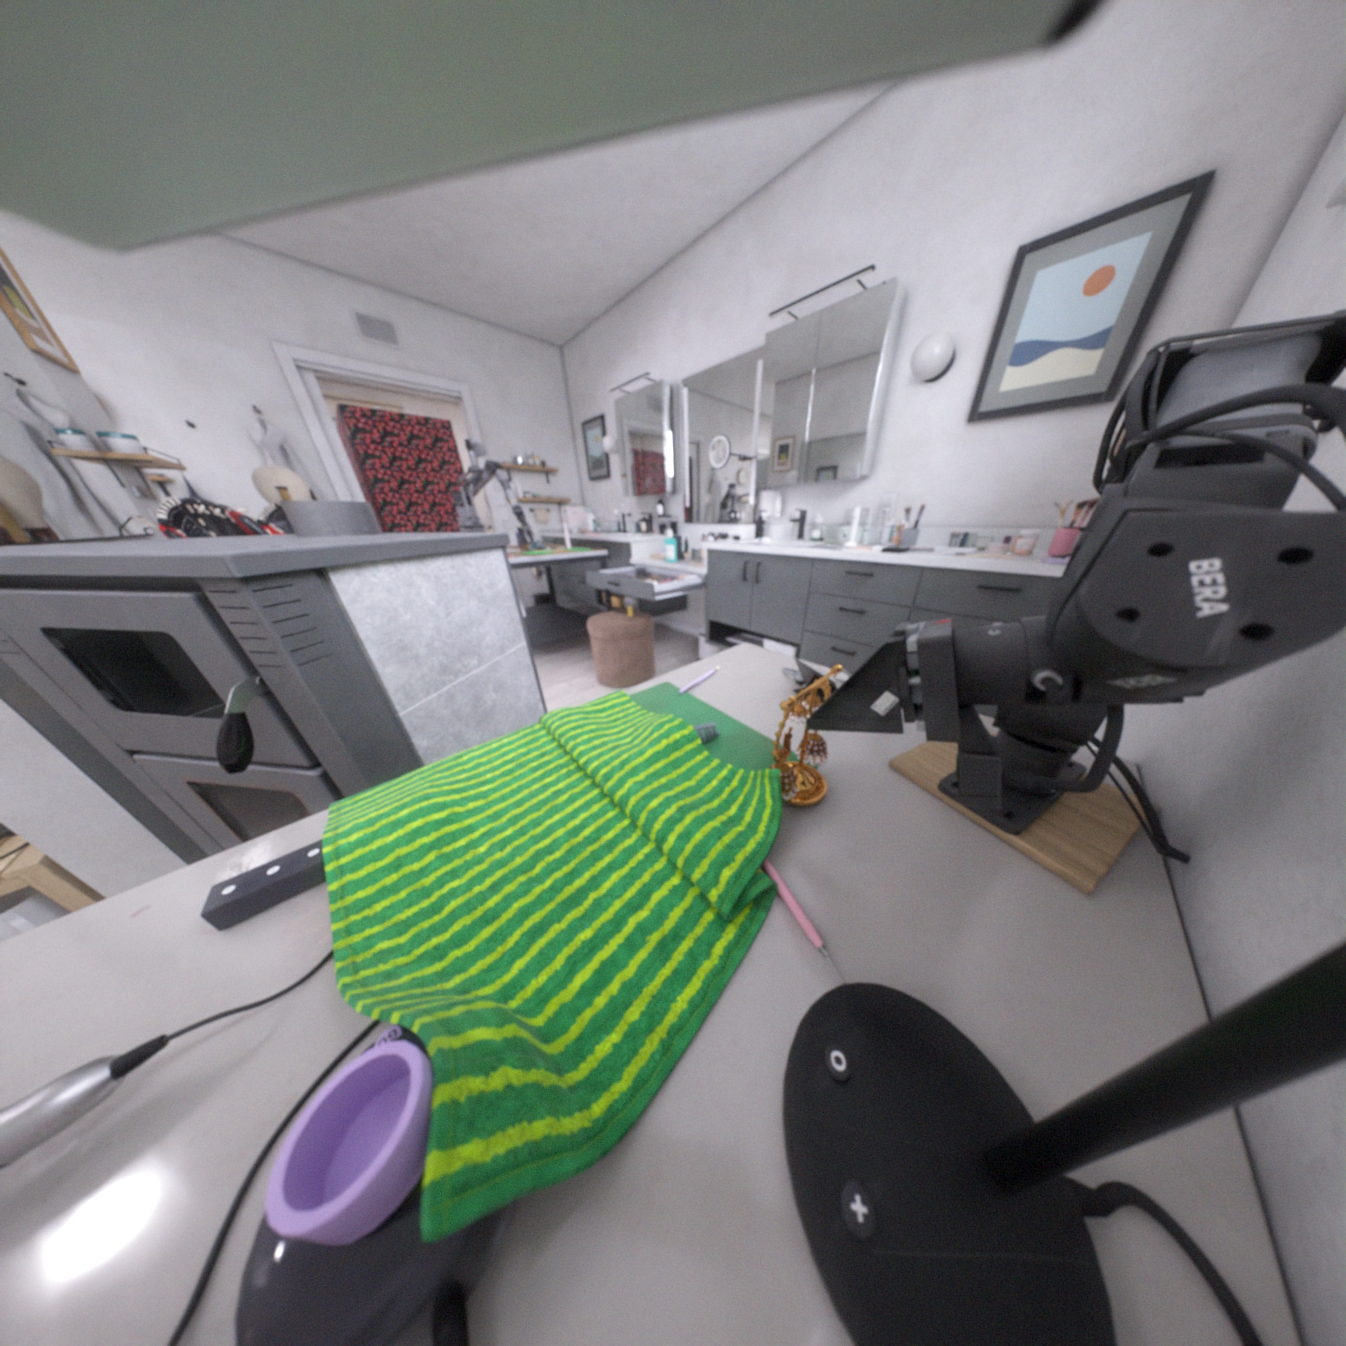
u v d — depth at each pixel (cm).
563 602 399.1
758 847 30.2
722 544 184.9
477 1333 12.9
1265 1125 16.8
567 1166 14.7
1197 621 11.9
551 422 331.5
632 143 145.5
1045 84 104.6
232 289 194.6
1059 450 126.6
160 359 186.3
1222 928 23.2
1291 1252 14.2
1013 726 35.3
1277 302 67.6
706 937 24.9
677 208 176.8
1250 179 88.8
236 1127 17.3
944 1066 18.2
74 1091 16.1
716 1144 16.9
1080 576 15.9
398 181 5.5
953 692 20.2
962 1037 19.2
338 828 30.8
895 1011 20.2
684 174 159.1
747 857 28.9
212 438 205.4
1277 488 15.0
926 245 133.3
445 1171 12.3
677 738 42.0
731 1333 13.0
